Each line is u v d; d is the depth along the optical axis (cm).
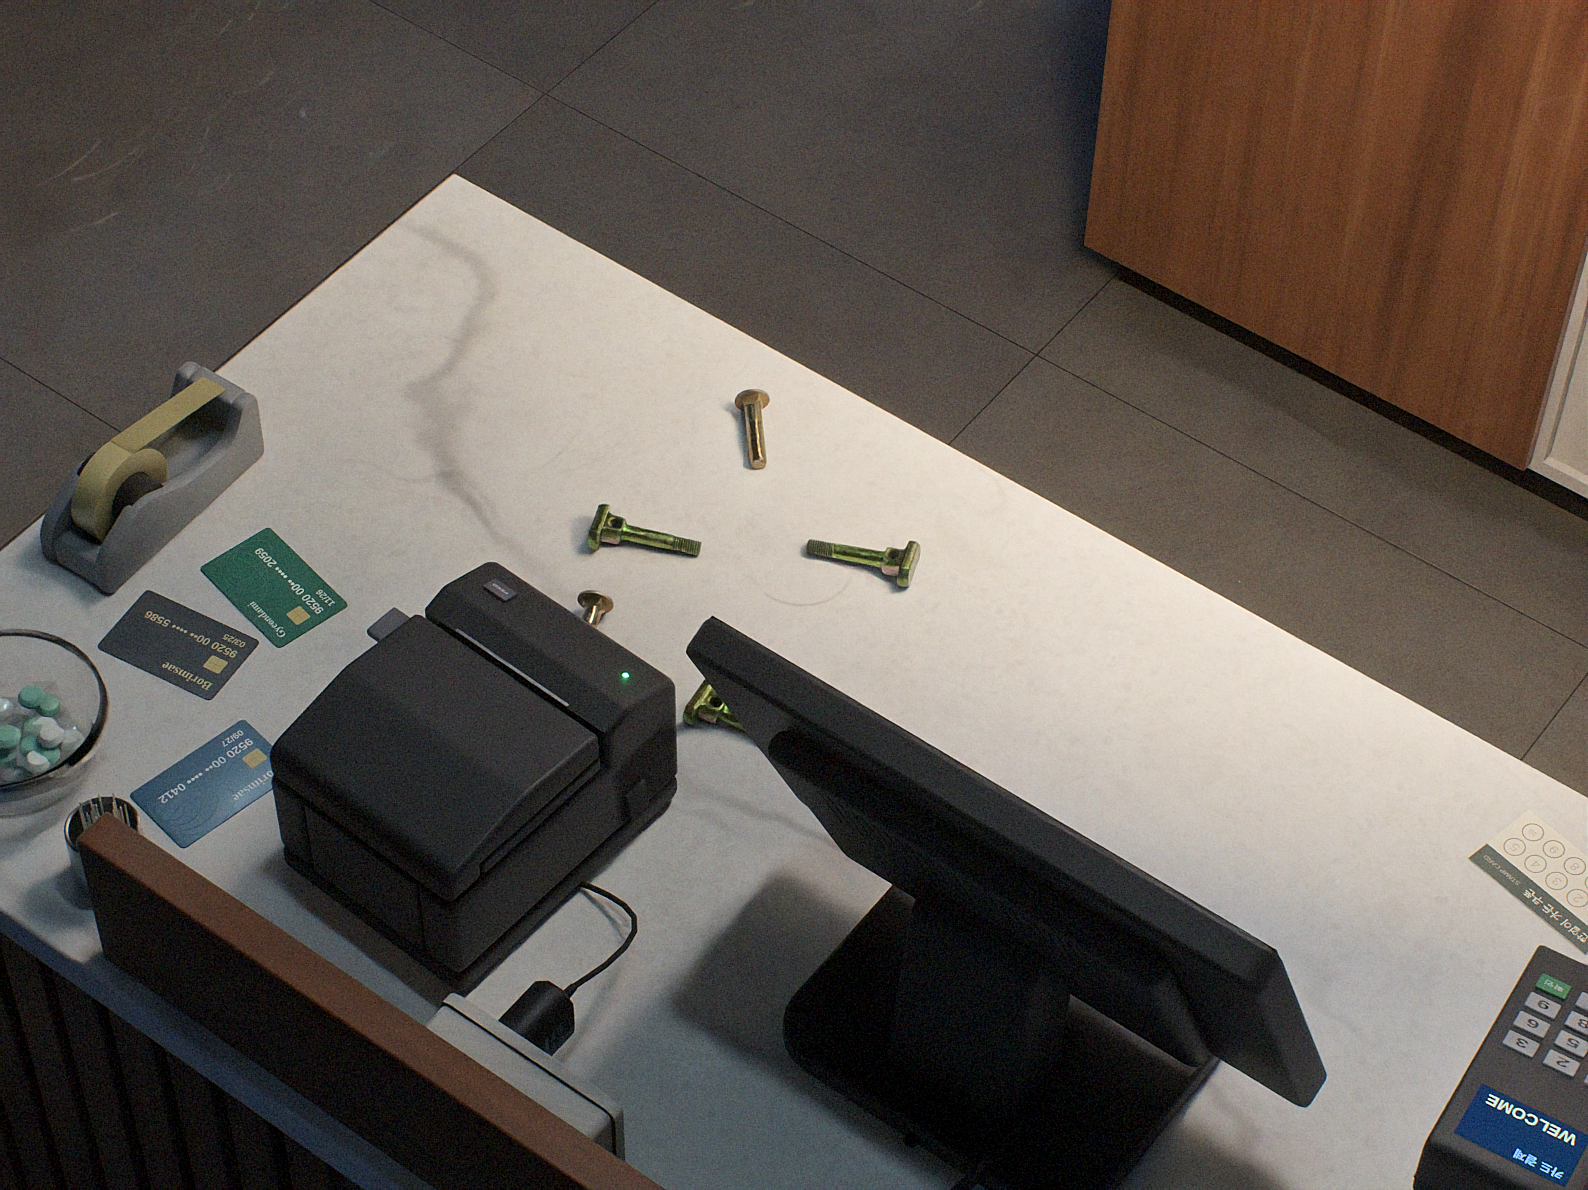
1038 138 378.3
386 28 388.8
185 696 209.1
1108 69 335.0
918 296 362.2
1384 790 205.6
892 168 374.9
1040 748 207.4
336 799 190.7
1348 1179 188.4
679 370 227.3
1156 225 344.7
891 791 173.8
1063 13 391.9
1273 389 354.1
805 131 378.6
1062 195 372.5
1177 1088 189.4
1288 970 197.2
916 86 383.6
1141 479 345.9
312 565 216.0
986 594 215.2
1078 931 168.5
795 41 388.2
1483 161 312.1
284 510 218.9
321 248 365.8
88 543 214.0
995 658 211.8
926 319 360.1
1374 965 197.5
